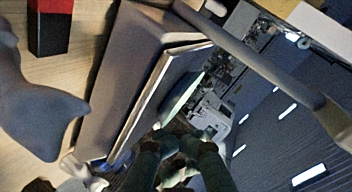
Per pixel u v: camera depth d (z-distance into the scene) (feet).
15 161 0.765
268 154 27.974
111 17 0.703
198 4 1.449
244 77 48.481
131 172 0.369
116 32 0.673
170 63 0.612
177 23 0.821
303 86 0.883
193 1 1.317
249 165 31.148
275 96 42.332
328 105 0.832
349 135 0.647
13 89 0.260
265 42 43.060
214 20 10.665
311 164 19.273
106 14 0.670
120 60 0.710
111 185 7.169
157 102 0.872
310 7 6.244
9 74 0.295
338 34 6.191
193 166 0.566
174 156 7.567
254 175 27.639
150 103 0.753
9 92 0.254
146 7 0.731
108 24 0.714
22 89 0.262
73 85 0.773
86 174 1.162
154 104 0.840
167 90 0.892
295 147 23.427
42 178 1.087
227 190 0.321
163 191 0.225
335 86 24.663
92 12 0.609
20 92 0.257
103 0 0.616
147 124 1.052
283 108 34.171
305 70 37.039
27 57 0.515
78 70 0.738
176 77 0.871
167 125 7.787
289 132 27.117
